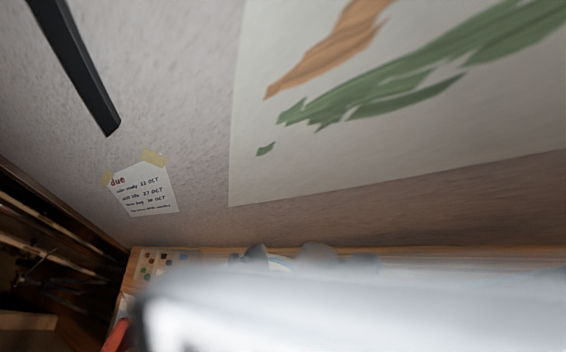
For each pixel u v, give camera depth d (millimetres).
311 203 233
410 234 253
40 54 168
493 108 145
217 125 173
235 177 220
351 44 125
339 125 157
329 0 115
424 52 127
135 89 165
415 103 144
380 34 122
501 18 119
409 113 148
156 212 353
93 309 1622
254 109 155
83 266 2065
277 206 249
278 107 152
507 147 162
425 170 178
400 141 162
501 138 157
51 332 1903
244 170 208
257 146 181
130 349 409
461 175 184
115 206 392
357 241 283
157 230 445
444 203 209
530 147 161
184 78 149
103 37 144
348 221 249
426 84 137
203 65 140
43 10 136
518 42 125
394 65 131
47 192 415
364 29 121
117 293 1467
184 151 207
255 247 146
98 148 244
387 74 134
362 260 109
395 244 274
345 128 158
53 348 1533
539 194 194
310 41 125
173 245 511
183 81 151
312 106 149
